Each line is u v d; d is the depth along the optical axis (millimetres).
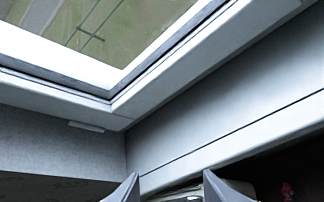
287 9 363
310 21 393
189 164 494
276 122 392
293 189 502
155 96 506
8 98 453
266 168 551
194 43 405
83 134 598
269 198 531
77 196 666
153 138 589
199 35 401
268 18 373
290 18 409
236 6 361
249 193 512
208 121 487
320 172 477
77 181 563
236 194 98
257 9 356
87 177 558
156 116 601
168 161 536
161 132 575
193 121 514
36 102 474
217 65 486
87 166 569
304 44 391
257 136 408
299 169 503
